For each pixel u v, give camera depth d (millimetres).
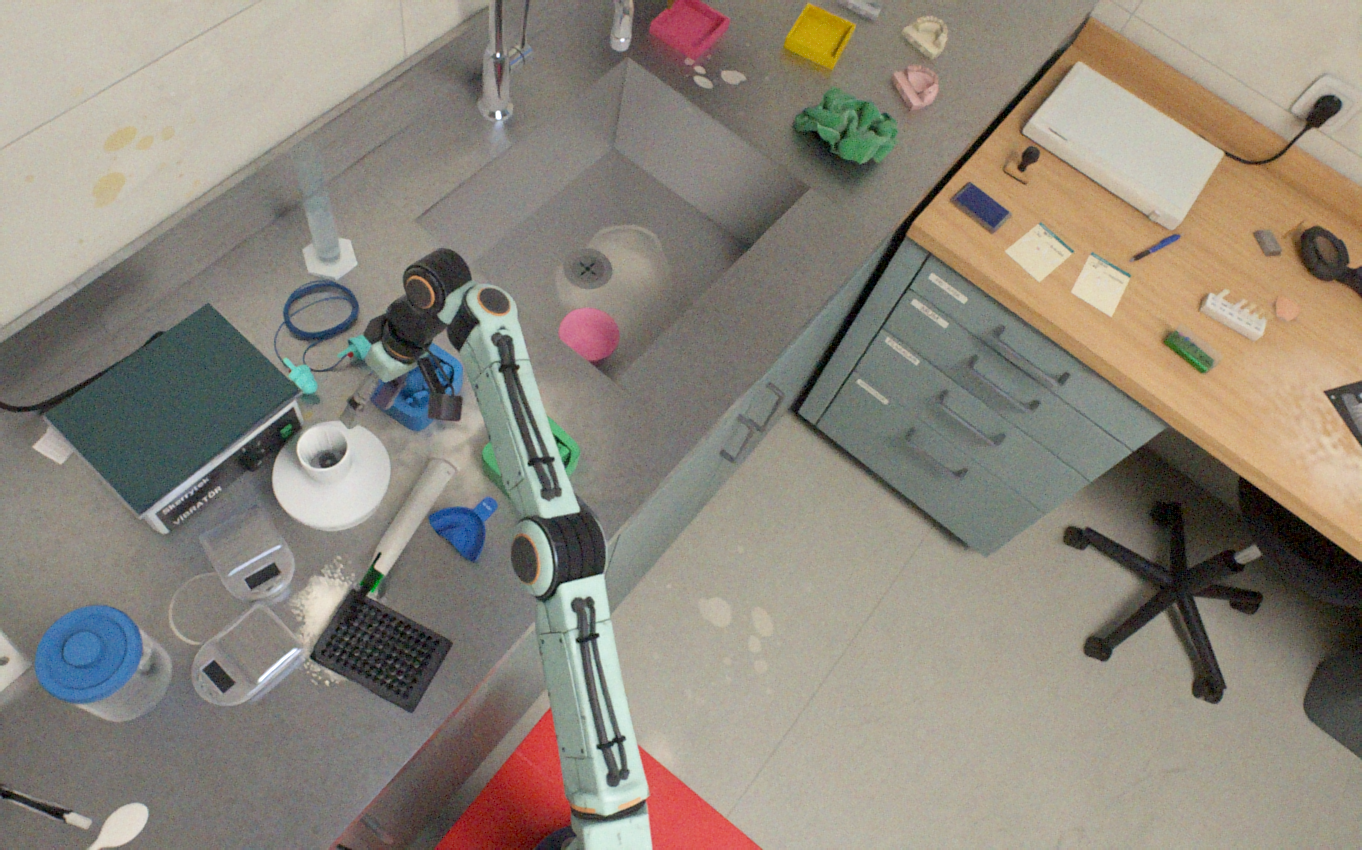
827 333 1803
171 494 987
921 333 1751
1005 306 1578
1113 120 1699
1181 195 1637
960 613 2131
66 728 958
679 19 1553
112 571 1034
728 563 2105
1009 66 1629
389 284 1250
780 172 1454
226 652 999
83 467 1081
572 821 764
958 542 2211
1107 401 1570
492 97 1372
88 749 952
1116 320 1537
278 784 963
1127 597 2210
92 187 1018
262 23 1062
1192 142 1704
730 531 2140
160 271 1157
